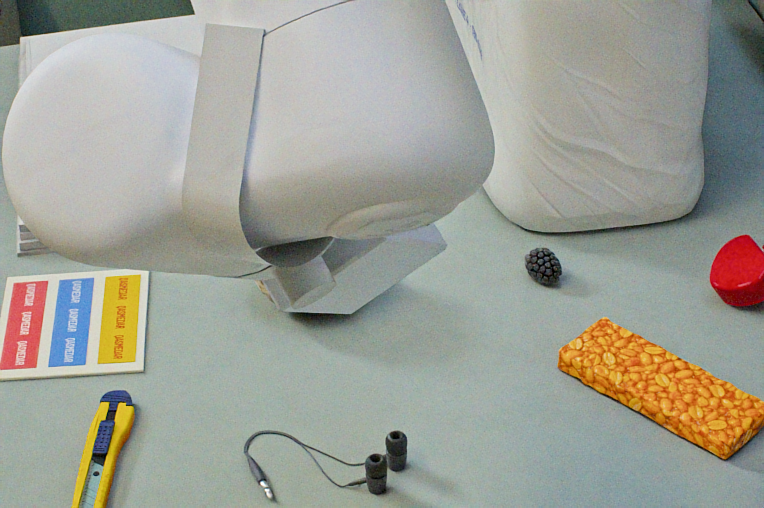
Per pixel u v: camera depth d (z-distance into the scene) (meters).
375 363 0.921
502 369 0.914
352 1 0.465
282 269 0.585
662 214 1.017
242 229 0.489
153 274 0.996
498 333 0.941
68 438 0.874
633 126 0.973
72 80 0.494
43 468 0.854
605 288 0.974
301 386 0.906
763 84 1.173
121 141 0.487
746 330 0.937
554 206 1.000
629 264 0.993
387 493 0.835
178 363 0.925
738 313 0.950
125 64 0.490
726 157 1.091
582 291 0.972
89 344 0.937
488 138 0.481
